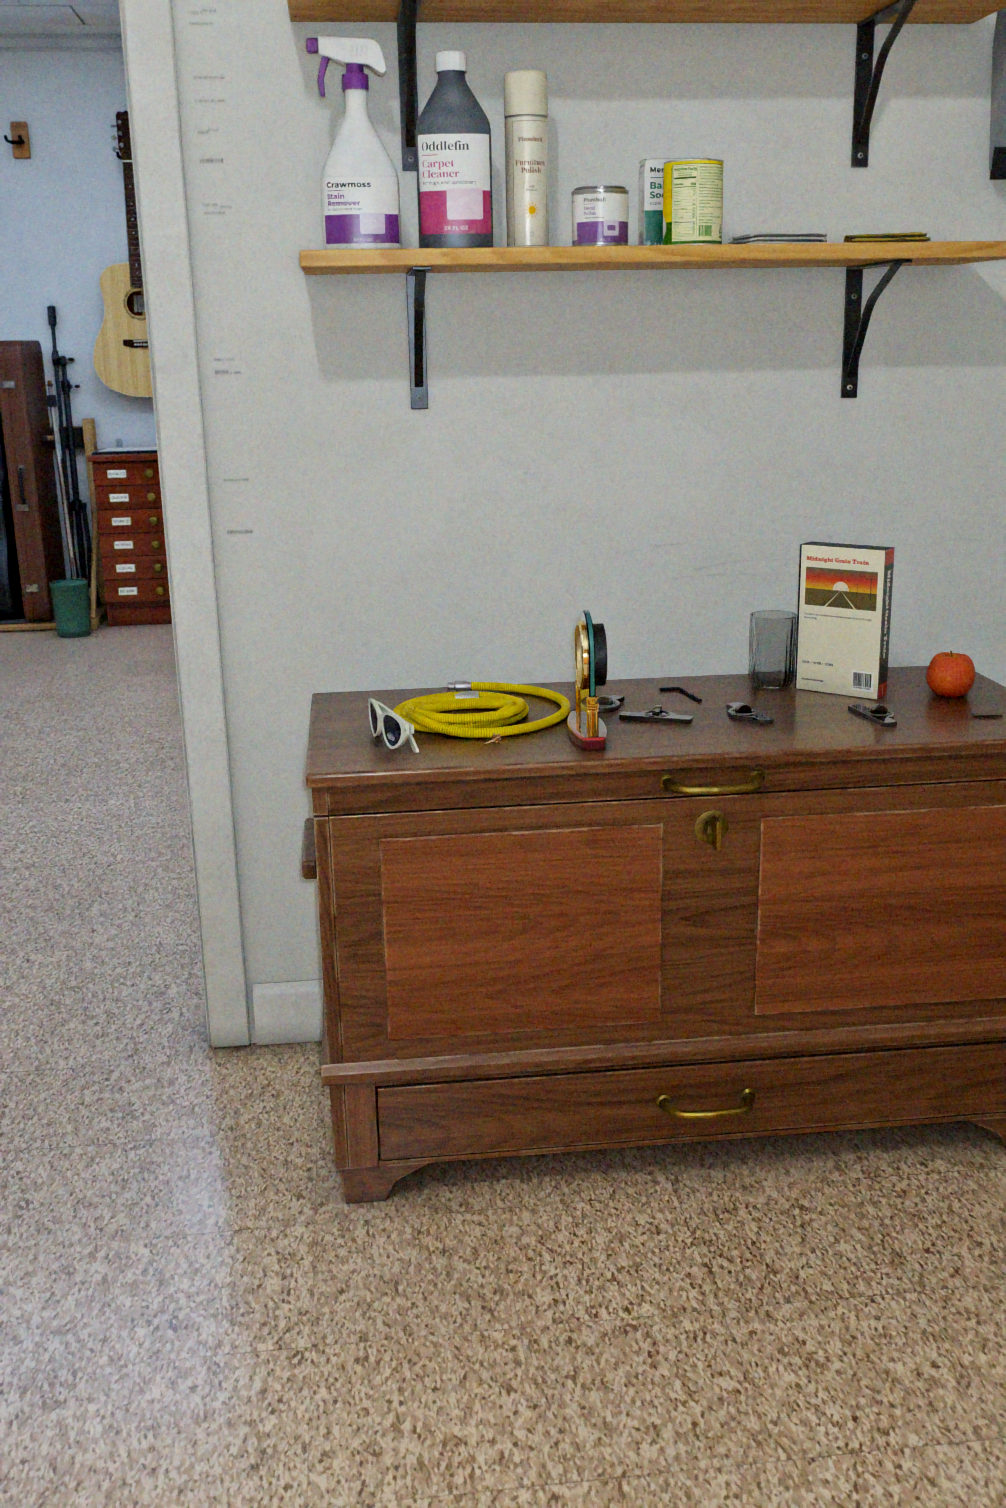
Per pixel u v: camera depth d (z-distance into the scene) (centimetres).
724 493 209.3
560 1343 156.3
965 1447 140.7
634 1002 178.2
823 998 181.0
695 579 212.4
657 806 171.7
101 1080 214.3
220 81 186.8
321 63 177.4
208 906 216.5
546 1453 141.0
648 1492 135.9
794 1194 182.5
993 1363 152.0
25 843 317.6
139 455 542.0
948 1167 187.7
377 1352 155.5
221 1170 190.4
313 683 210.3
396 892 170.6
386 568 206.8
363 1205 182.0
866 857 176.3
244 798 213.9
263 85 187.5
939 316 205.7
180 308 192.6
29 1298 165.5
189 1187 186.7
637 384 203.6
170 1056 221.2
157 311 192.4
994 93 194.6
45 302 561.8
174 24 184.4
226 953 218.9
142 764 375.9
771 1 179.4
